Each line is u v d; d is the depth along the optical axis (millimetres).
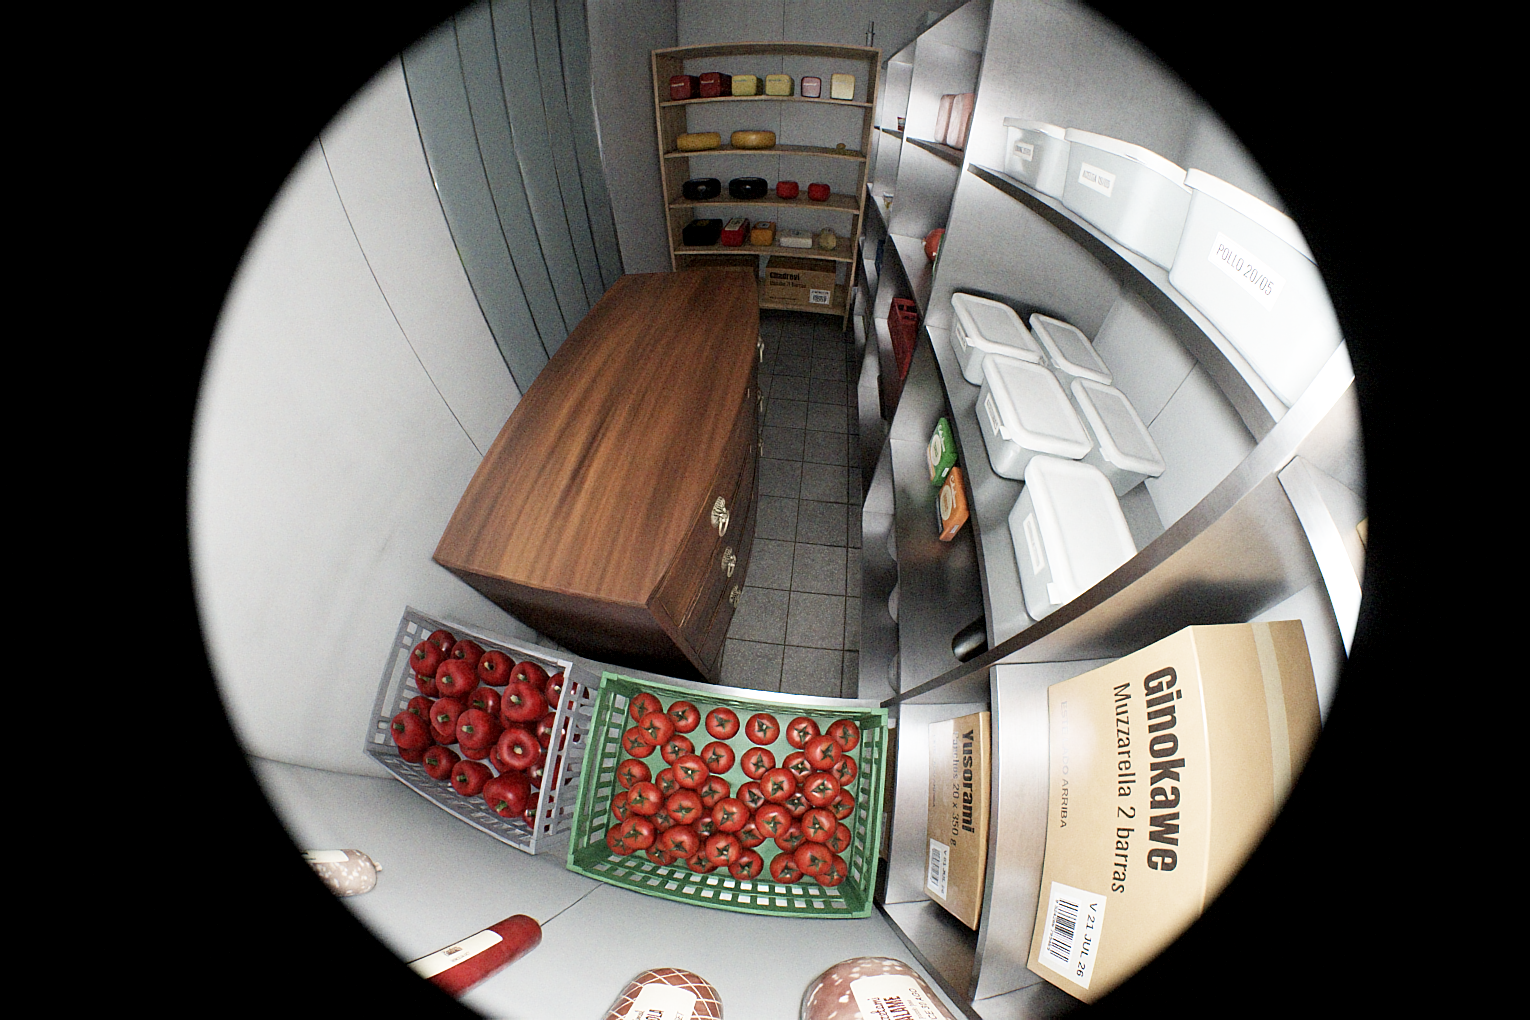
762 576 1426
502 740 503
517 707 548
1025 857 263
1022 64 300
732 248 2004
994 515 515
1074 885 197
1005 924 218
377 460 560
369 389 509
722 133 1685
